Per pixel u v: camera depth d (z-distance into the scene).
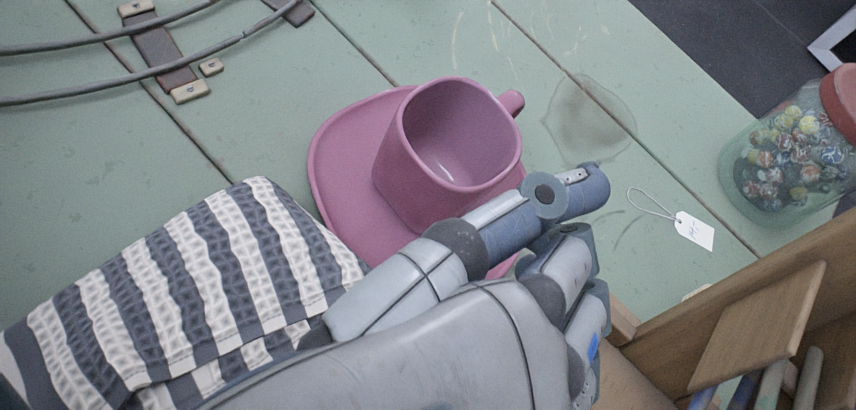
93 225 0.393
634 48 0.673
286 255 0.382
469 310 0.182
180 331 0.340
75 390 0.311
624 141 0.597
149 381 0.315
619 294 0.507
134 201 0.409
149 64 0.456
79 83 0.435
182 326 0.341
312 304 0.372
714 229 0.580
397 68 0.543
